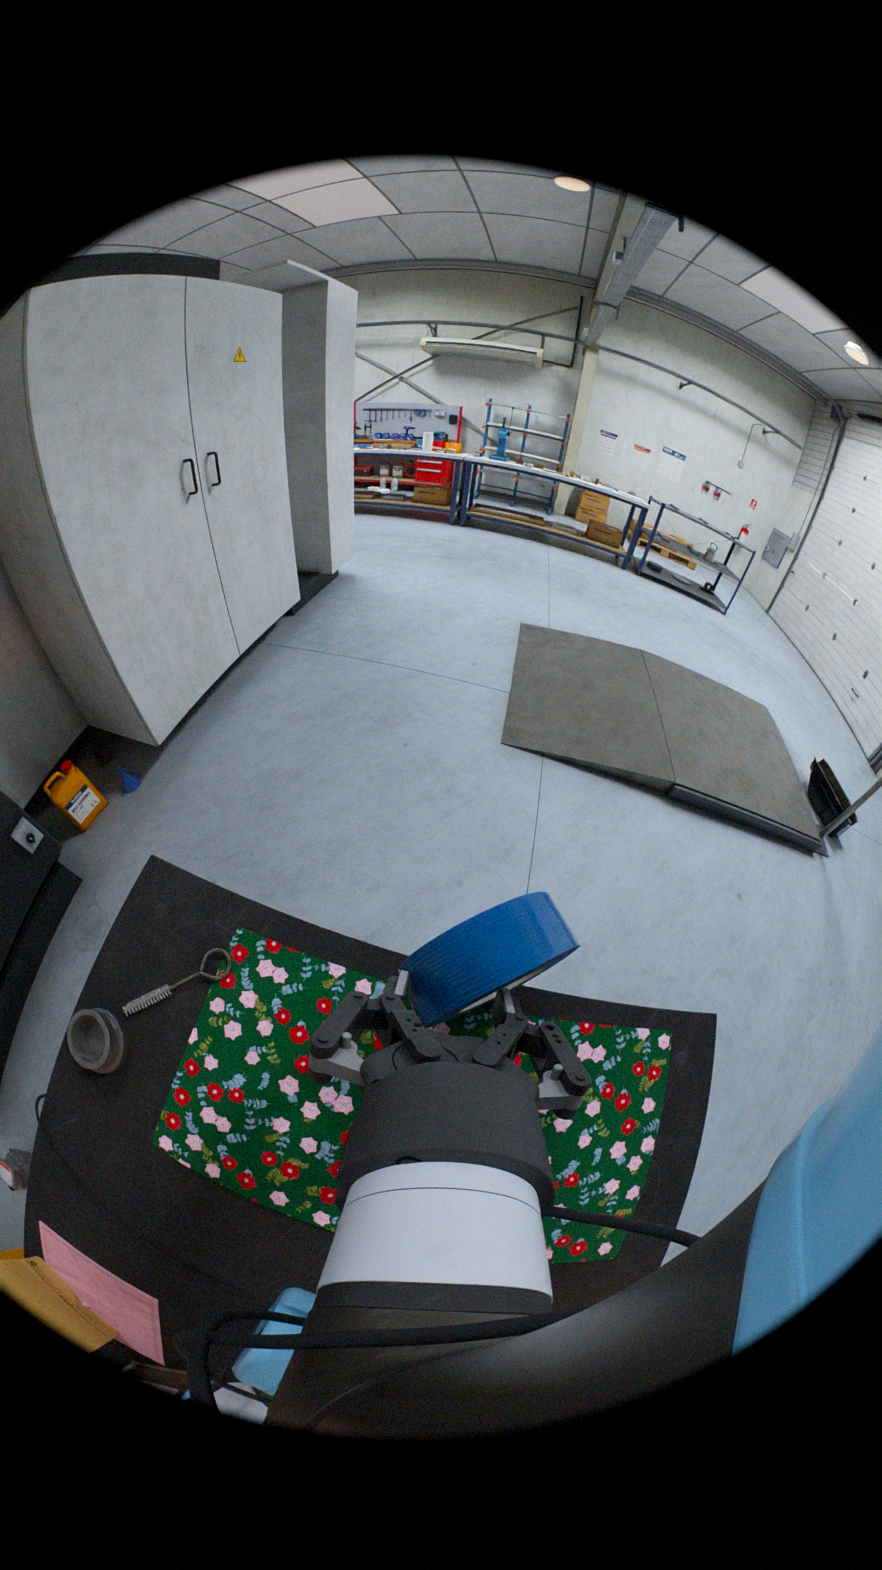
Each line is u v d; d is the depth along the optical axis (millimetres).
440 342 2827
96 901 1090
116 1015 271
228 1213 176
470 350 2865
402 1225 54
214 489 1072
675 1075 266
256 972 319
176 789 1406
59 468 452
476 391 3744
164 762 1484
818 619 2812
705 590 3369
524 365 3146
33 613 858
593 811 1465
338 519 2105
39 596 783
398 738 1626
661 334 1776
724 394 2138
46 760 1213
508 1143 80
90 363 272
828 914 1169
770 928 1154
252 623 1709
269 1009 300
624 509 4648
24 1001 795
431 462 4404
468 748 1617
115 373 374
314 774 1489
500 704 1802
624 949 1134
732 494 3499
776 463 2564
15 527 541
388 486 5228
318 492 1853
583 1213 64
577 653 2088
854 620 2119
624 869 1315
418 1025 169
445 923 1177
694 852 1371
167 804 1361
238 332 603
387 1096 106
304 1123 243
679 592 3381
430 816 1408
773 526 3479
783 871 1322
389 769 1524
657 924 1186
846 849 1416
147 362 432
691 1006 999
